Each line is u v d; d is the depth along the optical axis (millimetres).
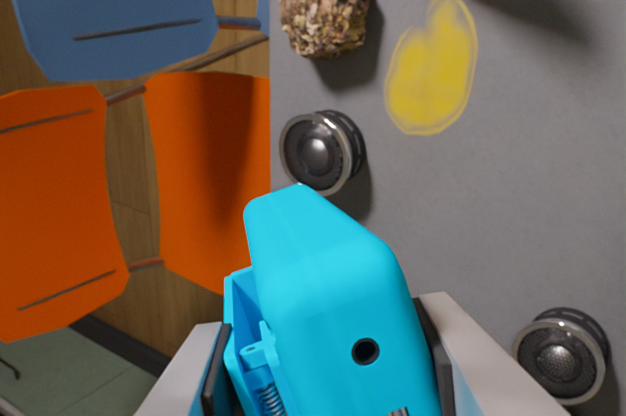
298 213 162
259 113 1053
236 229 1187
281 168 684
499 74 521
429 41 546
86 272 1177
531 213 544
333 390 108
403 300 110
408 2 545
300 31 564
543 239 545
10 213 1058
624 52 462
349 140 596
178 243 1276
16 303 1091
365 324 108
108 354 2161
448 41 536
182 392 106
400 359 109
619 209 501
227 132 1119
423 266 623
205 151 1166
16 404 1925
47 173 1084
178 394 106
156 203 2019
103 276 1200
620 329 531
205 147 1162
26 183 1062
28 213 1080
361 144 609
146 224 2082
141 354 2296
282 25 578
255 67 1626
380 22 566
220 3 1623
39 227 1100
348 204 650
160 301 2175
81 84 2044
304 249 120
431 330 121
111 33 808
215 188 1186
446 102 555
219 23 919
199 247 1249
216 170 1169
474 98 540
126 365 2113
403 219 619
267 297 110
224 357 123
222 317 2016
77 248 1159
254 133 1079
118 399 1966
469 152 559
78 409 1919
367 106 601
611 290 525
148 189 2019
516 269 569
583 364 514
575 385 534
